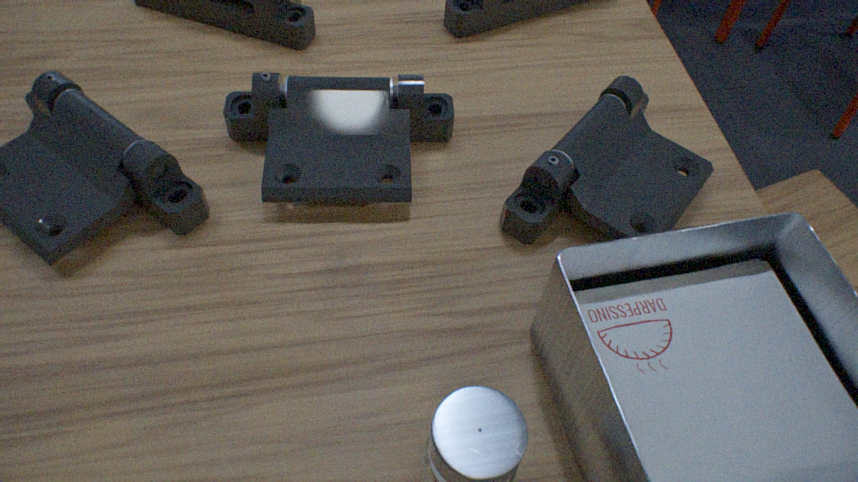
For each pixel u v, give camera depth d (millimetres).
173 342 359
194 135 449
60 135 402
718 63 2212
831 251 808
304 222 411
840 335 326
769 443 300
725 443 299
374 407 344
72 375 344
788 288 357
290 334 366
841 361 328
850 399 317
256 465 323
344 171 409
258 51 504
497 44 526
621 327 331
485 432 259
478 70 506
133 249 392
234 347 359
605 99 431
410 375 356
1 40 494
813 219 836
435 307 382
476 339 371
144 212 409
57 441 324
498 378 358
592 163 410
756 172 1925
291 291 382
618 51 530
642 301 341
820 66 2237
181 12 517
